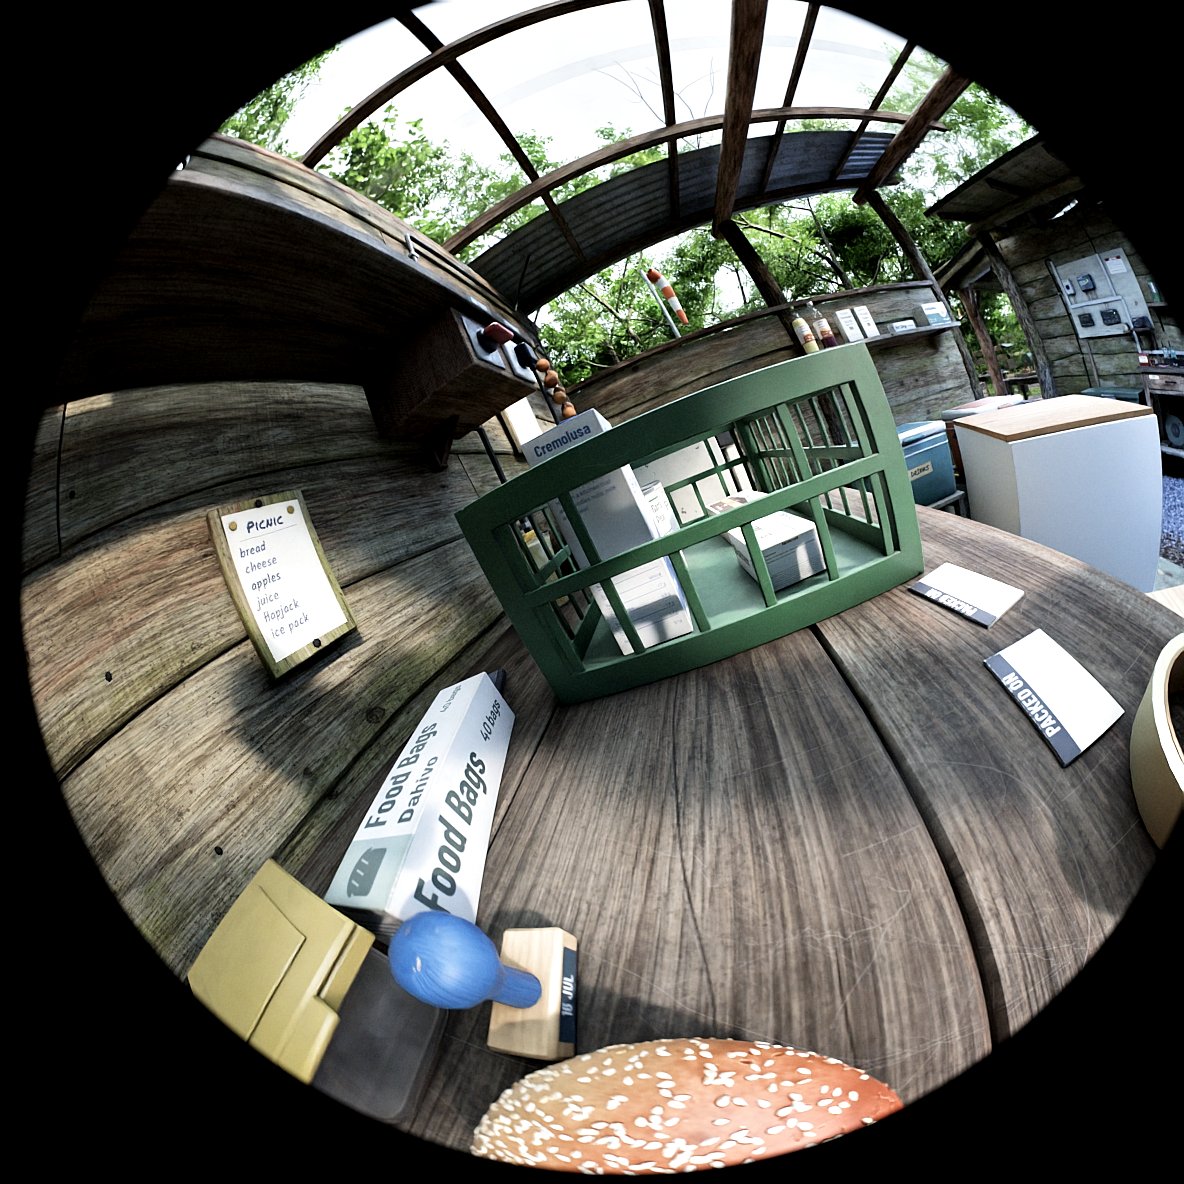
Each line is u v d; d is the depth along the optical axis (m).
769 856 0.093
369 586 0.374
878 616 0.188
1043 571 0.113
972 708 0.093
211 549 0.171
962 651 0.122
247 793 0.131
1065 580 0.093
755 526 0.329
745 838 0.105
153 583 0.100
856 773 0.107
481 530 0.222
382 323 0.293
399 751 0.286
